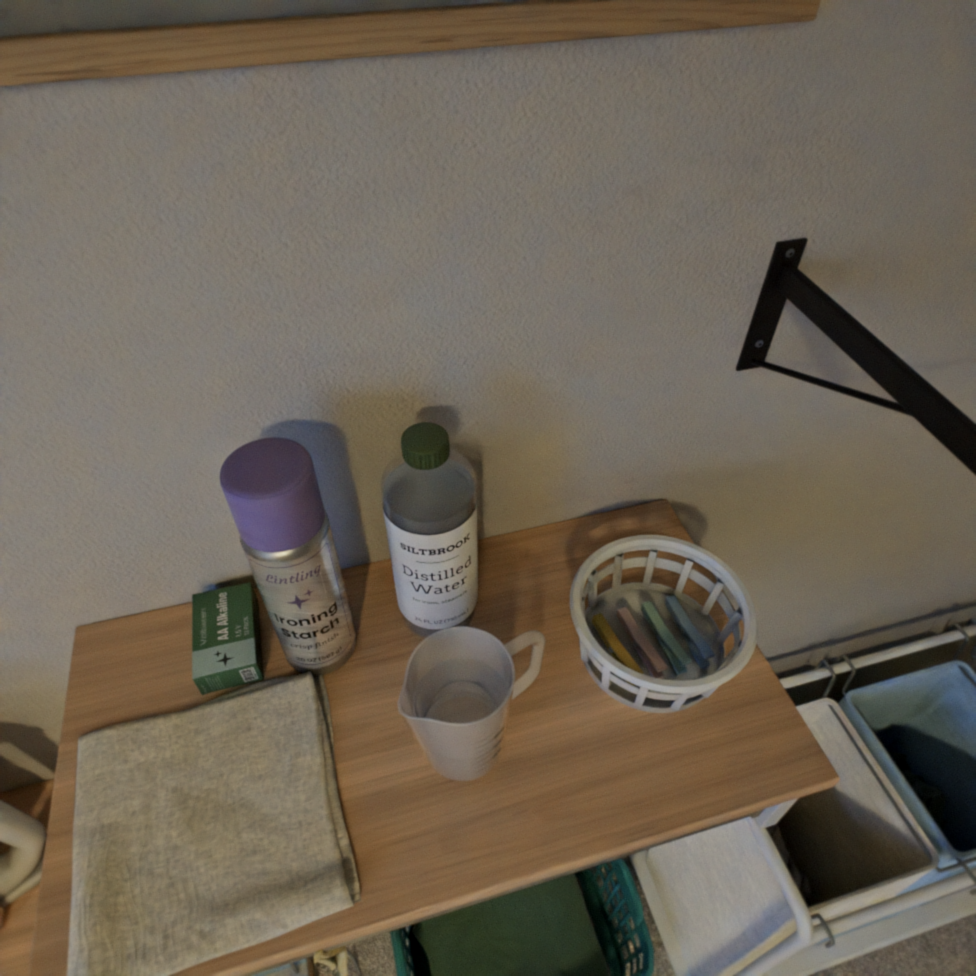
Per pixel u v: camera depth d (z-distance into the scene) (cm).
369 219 47.1
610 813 55.5
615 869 140.3
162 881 51.7
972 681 115.8
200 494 59.9
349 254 48.4
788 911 93.6
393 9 38.4
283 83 40.1
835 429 78.5
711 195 53.0
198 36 36.2
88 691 62.5
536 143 46.6
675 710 60.3
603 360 61.7
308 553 51.9
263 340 51.3
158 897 51.0
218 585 68.7
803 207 56.1
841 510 91.5
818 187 55.1
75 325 46.7
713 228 55.1
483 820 55.1
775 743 59.4
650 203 52.1
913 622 126.8
